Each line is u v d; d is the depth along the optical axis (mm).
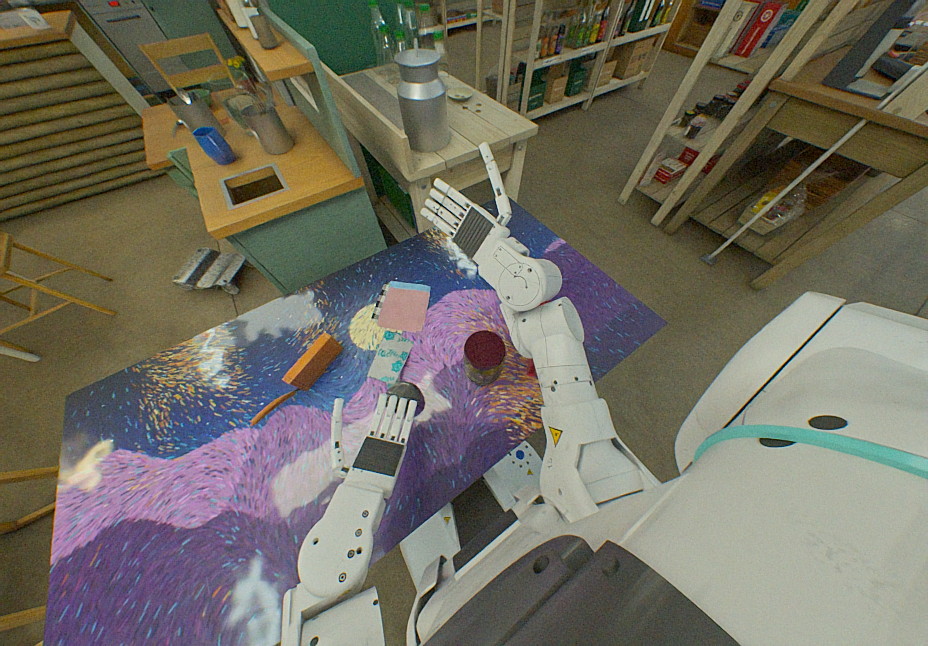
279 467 575
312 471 570
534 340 416
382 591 1011
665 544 77
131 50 2851
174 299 1731
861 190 1916
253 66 3470
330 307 788
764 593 58
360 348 718
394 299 779
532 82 2586
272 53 626
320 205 846
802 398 97
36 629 970
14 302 1615
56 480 1212
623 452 371
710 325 1586
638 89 3322
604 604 68
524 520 325
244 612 461
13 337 1599
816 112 1214
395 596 1004
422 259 883
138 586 480
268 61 599
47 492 1189
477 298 799
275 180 983
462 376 675
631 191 2067
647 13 2628
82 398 657
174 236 2040
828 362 115
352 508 357
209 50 3125
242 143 959
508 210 438
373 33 1415
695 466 102
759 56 1400
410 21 1464
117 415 635
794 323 137
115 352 1540
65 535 519
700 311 1637
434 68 849
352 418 625
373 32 1412
